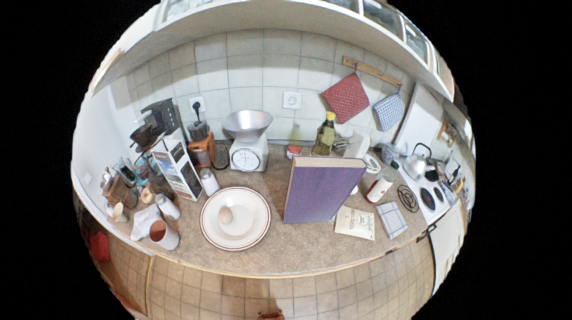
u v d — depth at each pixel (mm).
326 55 405
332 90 489
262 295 794
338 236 378
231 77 480
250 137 451
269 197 487
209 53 386
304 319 614
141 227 298
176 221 384
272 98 560
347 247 347
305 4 120
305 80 497
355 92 476
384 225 379
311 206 343
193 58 387
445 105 321
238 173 564
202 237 360
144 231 297
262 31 340
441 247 505
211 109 580
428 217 364
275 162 620
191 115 589
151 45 169
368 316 484
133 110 485
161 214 391
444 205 382
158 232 311
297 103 564
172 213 365
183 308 555
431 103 386
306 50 398
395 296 533
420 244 880
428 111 436
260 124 542
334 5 104
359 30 178
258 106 586
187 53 362
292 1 114
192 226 382
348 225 380
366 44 273
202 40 334
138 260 736
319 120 634
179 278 775
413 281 552
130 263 654
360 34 204
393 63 335
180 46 326
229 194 450
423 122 504
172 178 376
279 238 380
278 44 384
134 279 536
